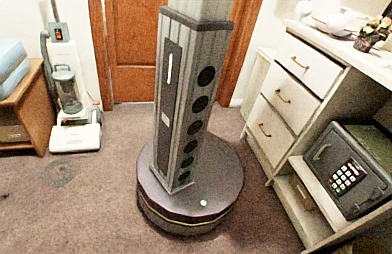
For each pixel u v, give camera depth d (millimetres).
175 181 798
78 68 1114
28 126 994
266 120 1172
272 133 1124
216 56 477
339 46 708
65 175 1093
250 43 1417
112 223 944
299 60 890
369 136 788
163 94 598
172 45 478
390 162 681
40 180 1043
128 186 1107
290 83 961
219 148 1058
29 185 1010
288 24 927
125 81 1489
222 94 1738
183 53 457
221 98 1763
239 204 1115
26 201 944
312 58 817
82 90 1215
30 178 1040
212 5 392
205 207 804
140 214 1000
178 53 469
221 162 990
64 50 1024
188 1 406
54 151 1157
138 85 1538
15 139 1073
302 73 880
